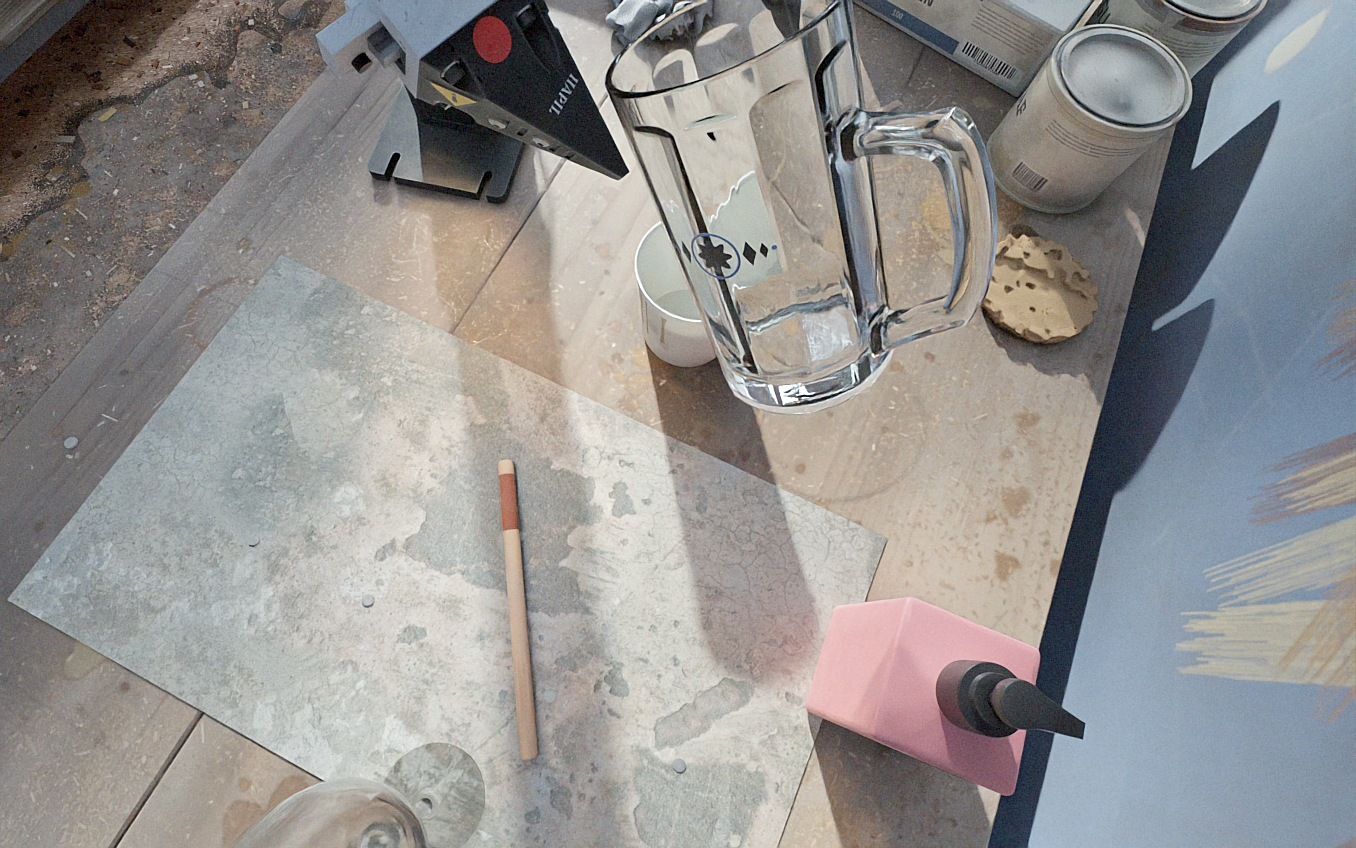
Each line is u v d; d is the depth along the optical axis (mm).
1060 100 504
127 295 1461
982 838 422
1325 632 317
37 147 1577
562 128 206
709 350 493
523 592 453
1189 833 339
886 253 565
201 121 1624
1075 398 526
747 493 490
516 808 417
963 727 309
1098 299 557
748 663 451
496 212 565
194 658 439
